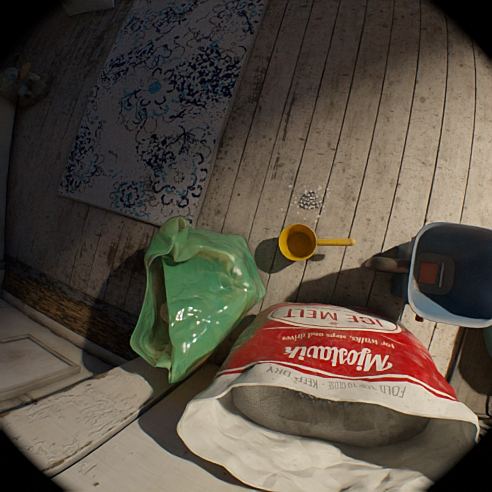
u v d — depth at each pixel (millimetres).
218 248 592
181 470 340
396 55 669
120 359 794
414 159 637
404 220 632
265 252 717
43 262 937
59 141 978
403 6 672
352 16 713
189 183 790
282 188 721
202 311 527
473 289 474
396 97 661
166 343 601
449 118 620
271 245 714
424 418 369
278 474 316
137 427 401
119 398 450
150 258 522
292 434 419
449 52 628
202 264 610
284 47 760
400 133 652
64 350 786
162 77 860
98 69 964
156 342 584
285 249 675
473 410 536
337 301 657
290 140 728
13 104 1044
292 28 760
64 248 912
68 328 864
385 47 679
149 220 815
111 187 868
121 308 823
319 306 555
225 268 597
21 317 889
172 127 814
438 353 581
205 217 774
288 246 698
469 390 546
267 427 432
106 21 994
